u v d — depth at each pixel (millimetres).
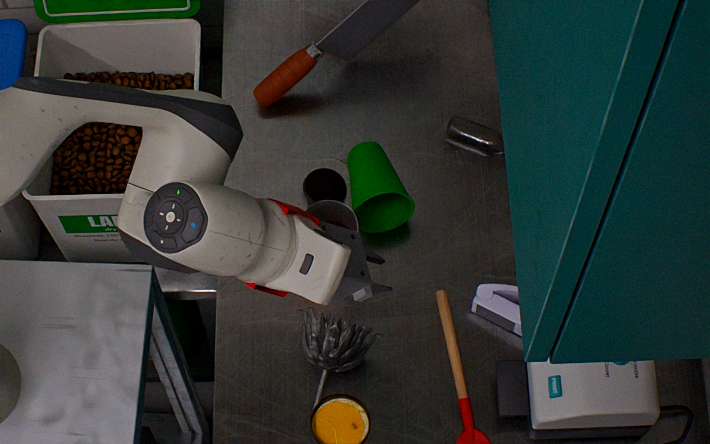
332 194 1691
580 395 1428
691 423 1495
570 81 712
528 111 879
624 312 838
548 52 785
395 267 1642
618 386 1426
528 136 883
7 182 1145
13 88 1186
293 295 1637
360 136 1742
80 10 1915
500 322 1576
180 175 1265
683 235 733
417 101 1761
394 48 1807
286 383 1580
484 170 1698
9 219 1873
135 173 1289
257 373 1590
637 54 571
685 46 561
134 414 1671
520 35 905
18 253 1987
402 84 1777
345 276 1339
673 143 638
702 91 594
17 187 1156
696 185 678
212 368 2414
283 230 1254
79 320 1745
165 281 1984
